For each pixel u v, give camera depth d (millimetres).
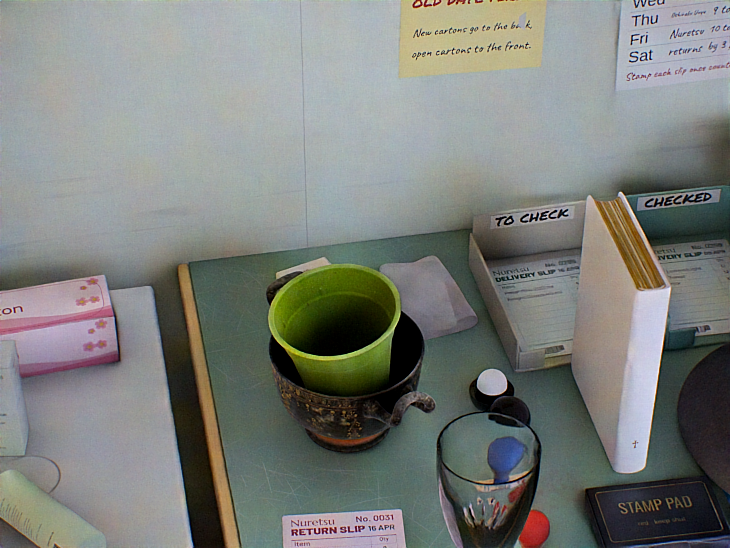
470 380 1635
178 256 1787
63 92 1640
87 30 1605
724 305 1718
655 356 1455
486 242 1760
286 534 1475
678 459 1551
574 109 1775
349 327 1576
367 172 1770
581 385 1614
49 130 1663
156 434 1574
